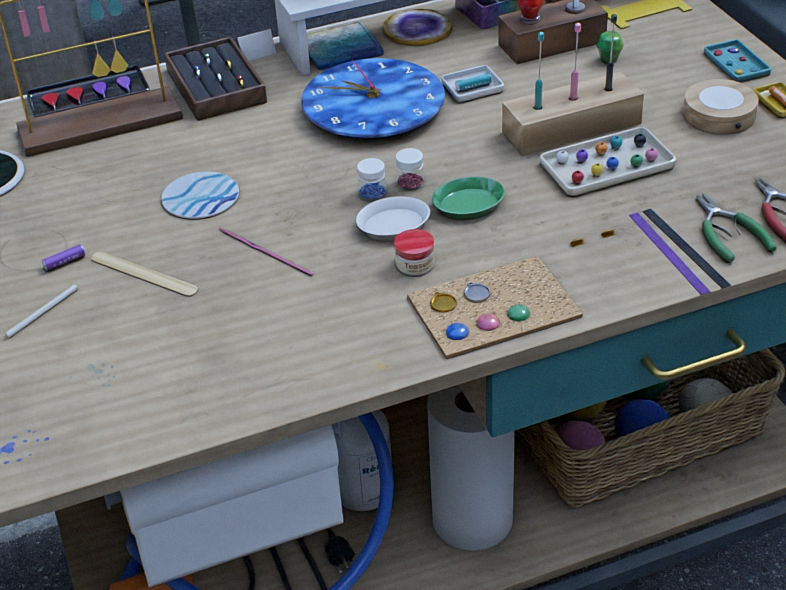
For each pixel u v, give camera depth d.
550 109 1.658
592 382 1.471
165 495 1.364
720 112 1.669
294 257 1.526
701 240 1.514
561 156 1.628
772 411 1.950
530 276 1.470
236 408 1.341
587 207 1.573
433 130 1.716
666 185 1.599
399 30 1.910
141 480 1.294
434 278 1.485
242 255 1.534
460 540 1.769
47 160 1.705
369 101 1.736
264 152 1.695
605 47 1.801
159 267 1.524
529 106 1.666
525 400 1.447
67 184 1.661
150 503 1.362
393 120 1.698
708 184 1.596
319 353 1.399
